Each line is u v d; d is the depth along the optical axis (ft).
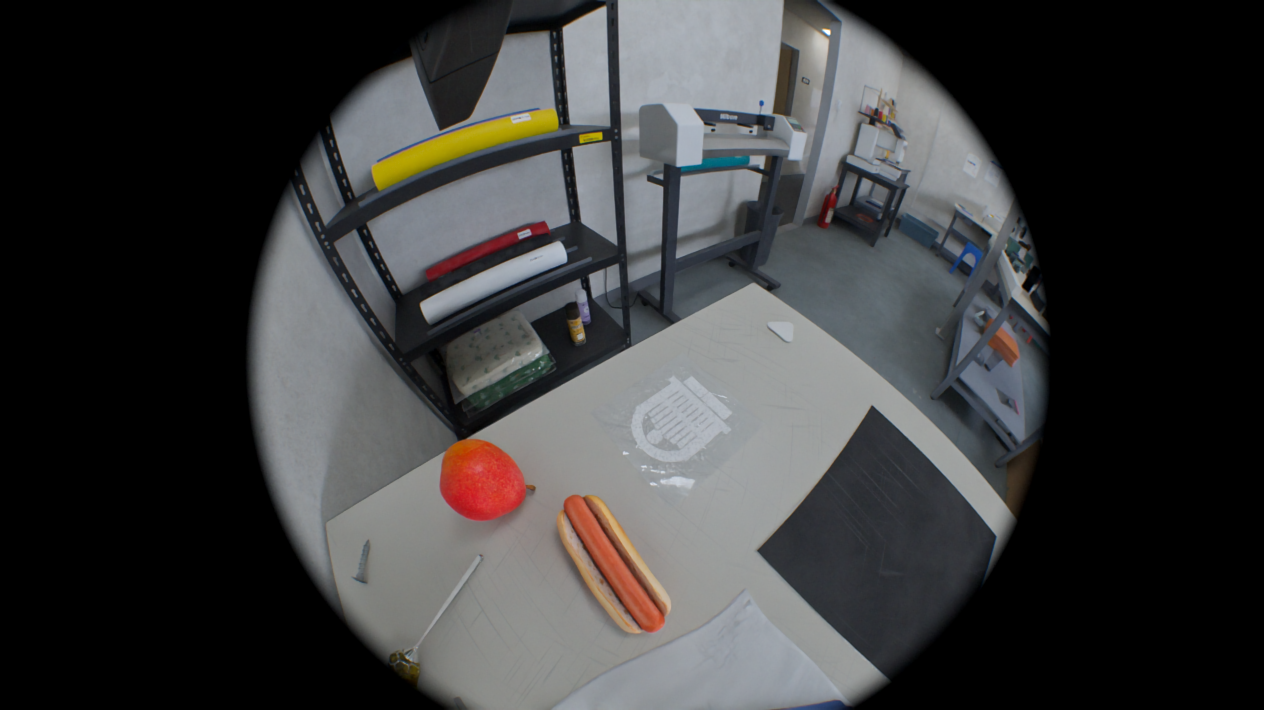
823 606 0.587
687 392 1.103
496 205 3.170
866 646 0.464
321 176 1.356
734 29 2.859
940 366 4.552
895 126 5.365
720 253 4.916
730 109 4.108
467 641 0.509
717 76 3.482
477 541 0.725
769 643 0.538
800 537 0.741
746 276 6.256
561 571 0.694
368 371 1.782
